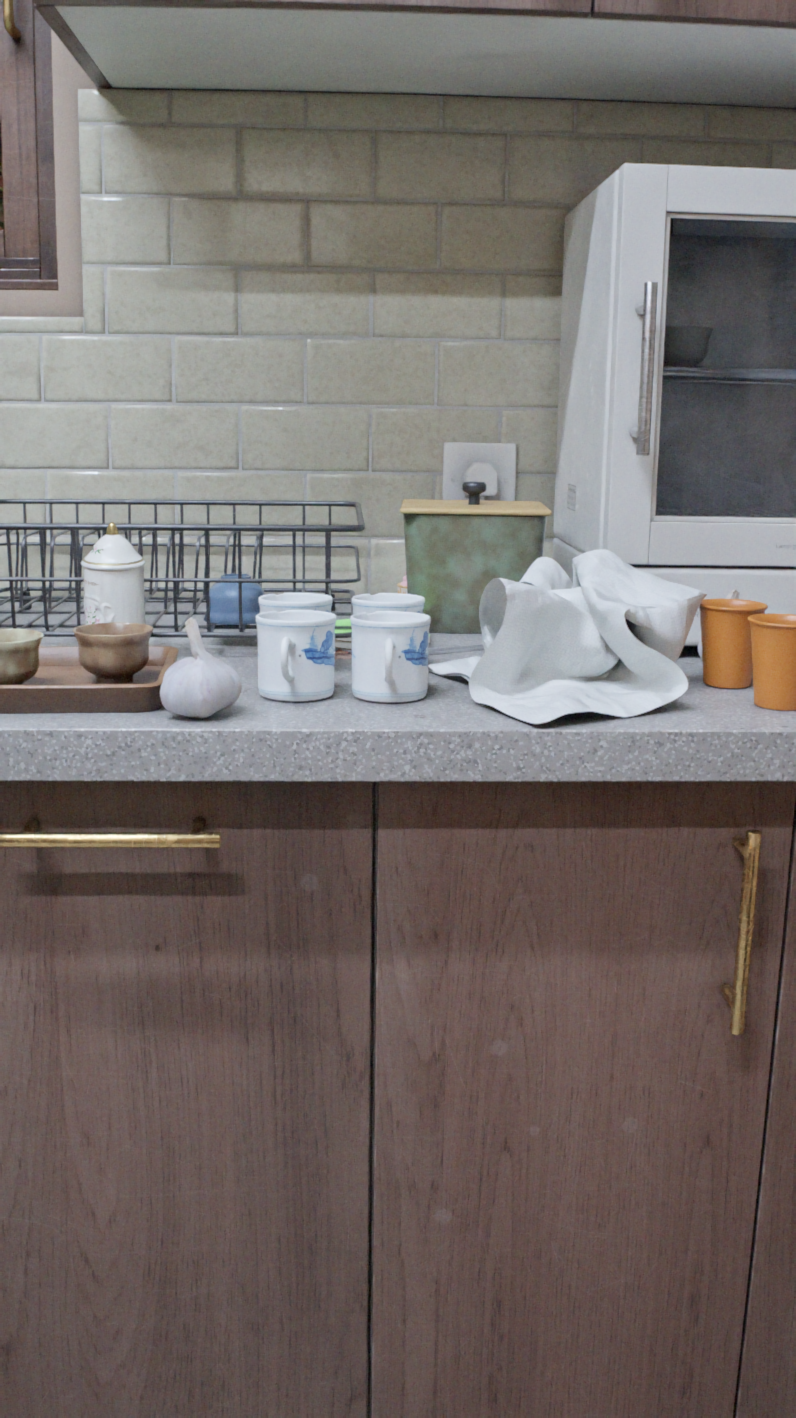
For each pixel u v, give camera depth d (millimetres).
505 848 1006
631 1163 1075
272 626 1006
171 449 1486
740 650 1081
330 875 1004
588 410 1277
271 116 1410
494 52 1243
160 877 998
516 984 1032
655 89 1373
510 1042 1044
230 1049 1033
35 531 1355
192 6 1113
